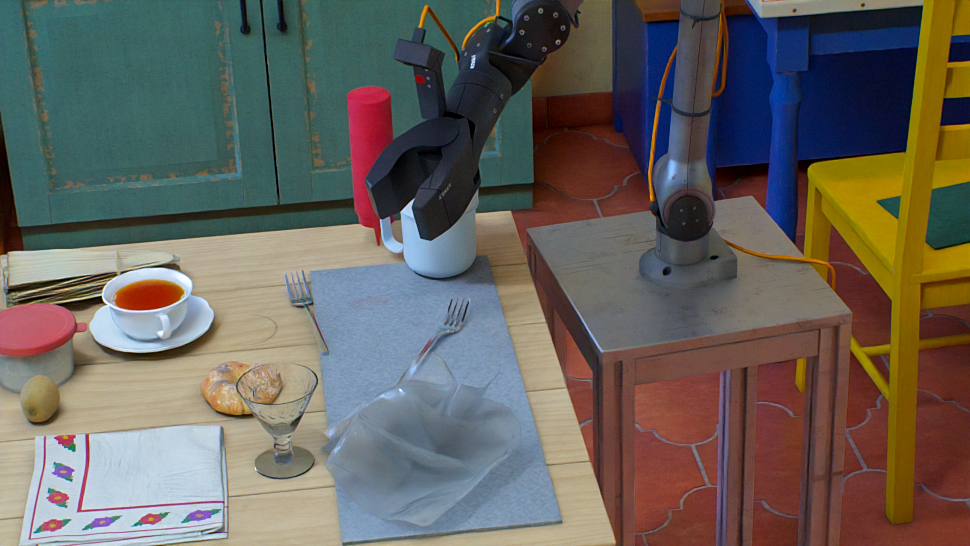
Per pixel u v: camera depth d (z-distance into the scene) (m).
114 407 2.333
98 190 4.422
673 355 2.453
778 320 2.475
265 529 2.117
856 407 3.856
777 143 3.786
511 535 2.093
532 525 2.105
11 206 4.693
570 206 4.623
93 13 4.241
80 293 2.542
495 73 2.410
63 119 4.339
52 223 4.445
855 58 4.549
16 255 2.582
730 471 2.919
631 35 4.641
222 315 2.509
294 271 2.601
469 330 2.449
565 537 2.087
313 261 2.623
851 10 3.624
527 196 4.603
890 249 3.421
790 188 3.822
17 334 2.355
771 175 3.823
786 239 2.655
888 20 3.706
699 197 2.493
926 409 3.842
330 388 2.345
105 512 2.146
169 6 4.254
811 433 2.569
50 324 2.373
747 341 2.471
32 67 4.281
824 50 3.718
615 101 4.920
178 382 2.376
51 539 2.102
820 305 2.503
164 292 2.457
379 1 4.304
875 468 3.681
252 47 4.315
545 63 4.918
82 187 4.420
